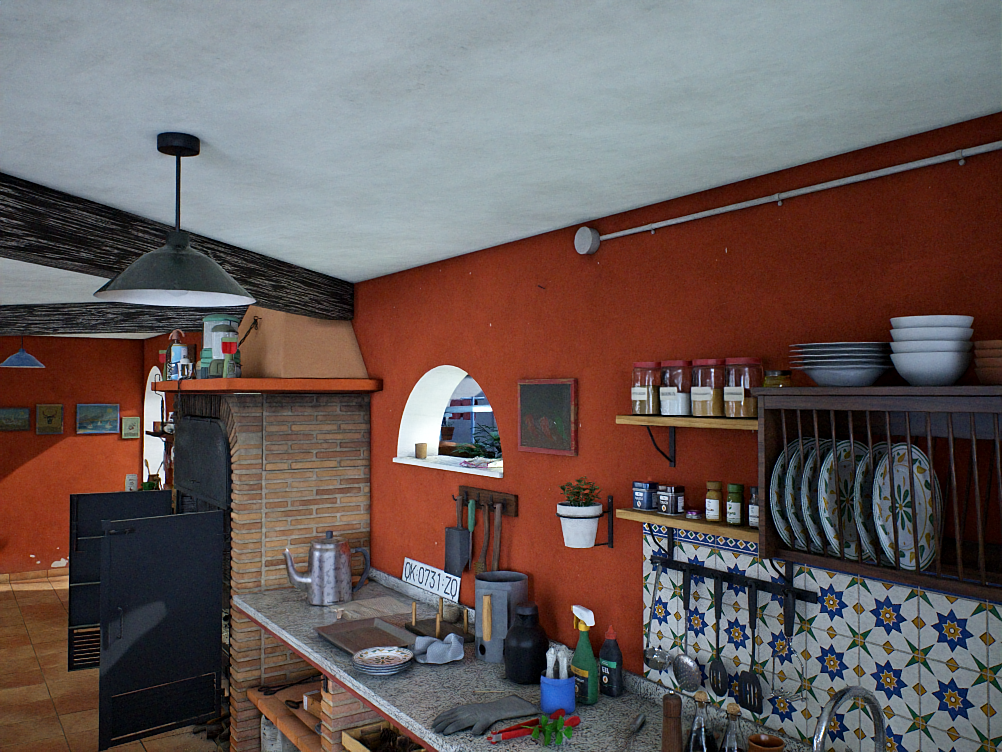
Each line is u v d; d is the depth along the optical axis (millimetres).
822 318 2053
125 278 1756
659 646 2489
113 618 3586
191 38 1360
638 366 2411
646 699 2515
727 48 1399
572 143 1931
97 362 8695
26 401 8338
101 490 8692
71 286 4525
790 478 1814
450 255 3503
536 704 2476
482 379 3340
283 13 1270
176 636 3768
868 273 1952
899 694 1867
